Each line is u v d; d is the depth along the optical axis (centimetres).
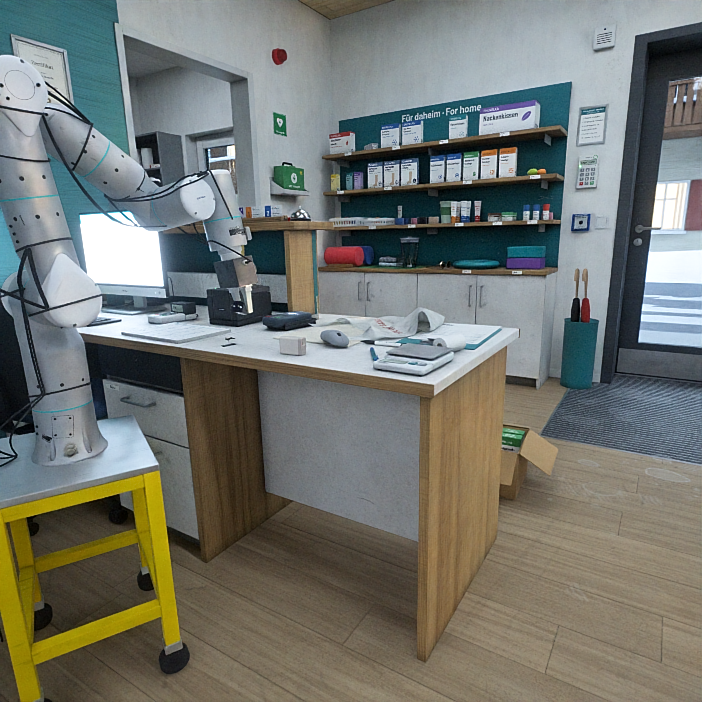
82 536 180.3
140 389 162.5
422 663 123.7
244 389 169.8
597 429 267.2
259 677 120.7
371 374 110.7
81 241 251.1
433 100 370.0
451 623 136.1
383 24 377.9
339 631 134.3
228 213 124.7
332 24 399.9
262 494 184.0
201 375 152.9
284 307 207.4
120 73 257.8
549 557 162.9
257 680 119.9
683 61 310.7
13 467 109.4
